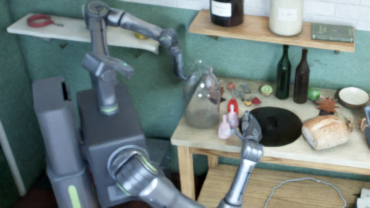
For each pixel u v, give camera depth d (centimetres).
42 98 147.5
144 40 222.5
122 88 176.6
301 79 245.5
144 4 227.2
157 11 228.9
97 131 154.7
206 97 229.6
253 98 233.0
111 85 157.9
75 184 160.1
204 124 211.8
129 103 169.3
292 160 207.7
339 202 263.4
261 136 193.3
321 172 282.4
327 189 270.9
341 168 208.4
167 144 267.5
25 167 262.4
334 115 227.9
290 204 258.4
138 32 212.7
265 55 238.8
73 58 248.0
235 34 208.6
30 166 267.1
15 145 251.1
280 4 201.7
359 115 230.1
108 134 154.1
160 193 153.4
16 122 249.5
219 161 283.1
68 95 152.9
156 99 259.6
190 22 231.1
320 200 263.2
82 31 223.6
